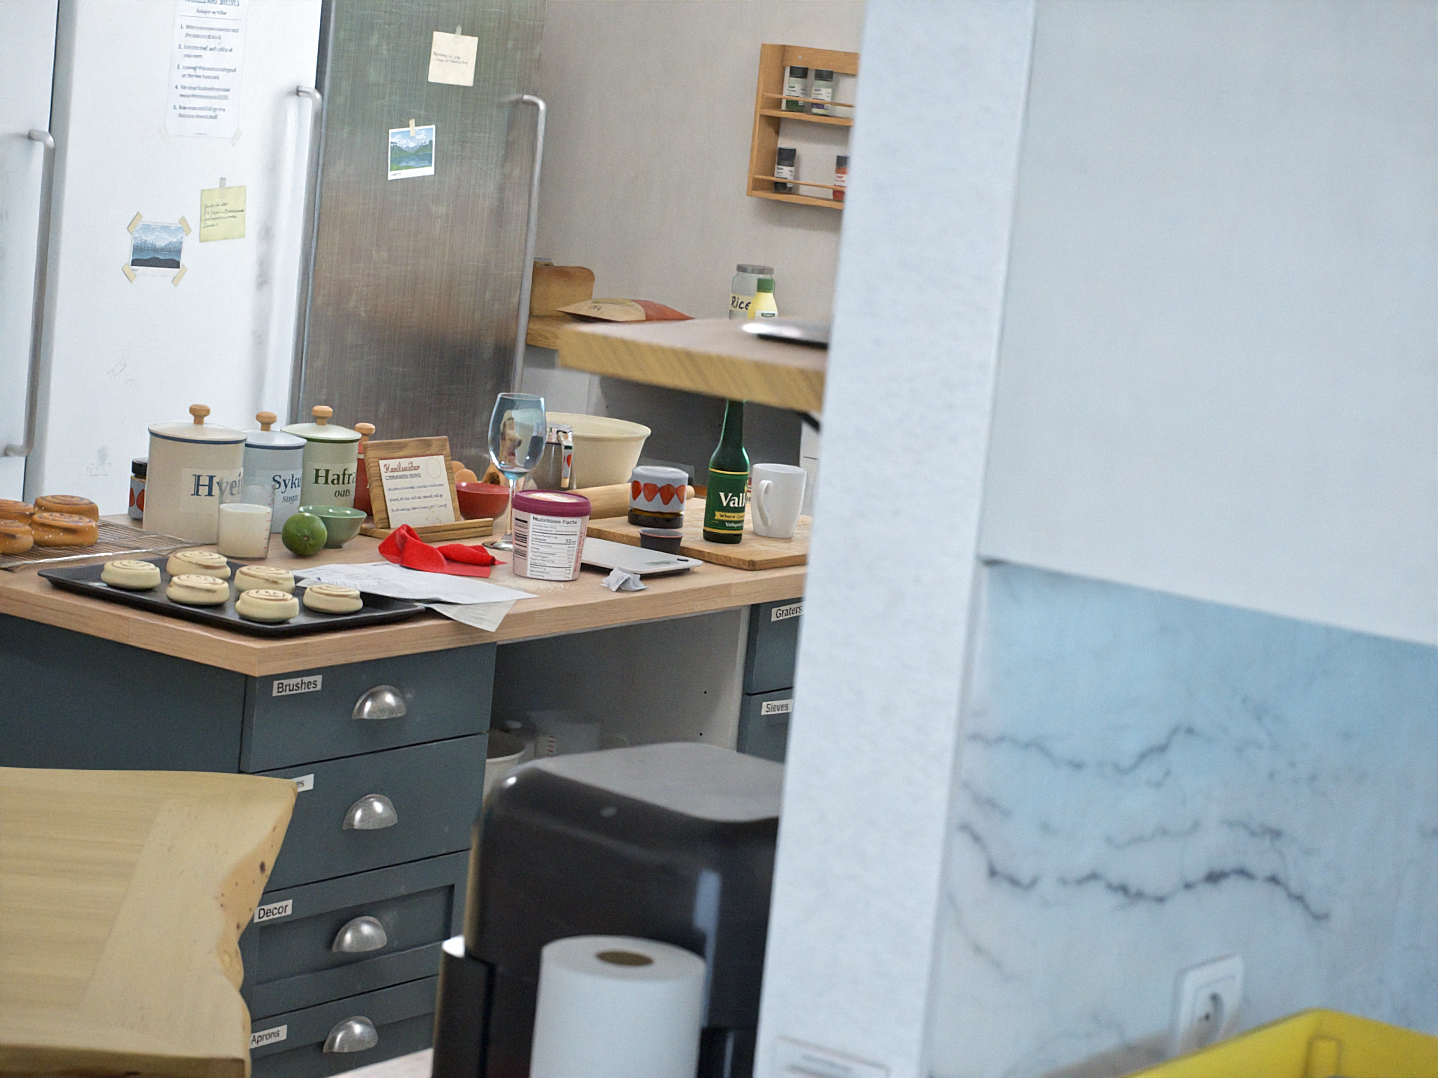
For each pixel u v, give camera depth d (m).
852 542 2.396
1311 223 2.204
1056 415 2.307
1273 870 2.740
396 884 5.148
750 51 9.119
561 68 9.437
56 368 7.489
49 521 5.241
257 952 4.951
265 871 4.398
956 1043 2.411
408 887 5.171
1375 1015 2.928
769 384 2.459
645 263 9.336
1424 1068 2.657
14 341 7.385
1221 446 2.246
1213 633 2.602
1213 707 2.621
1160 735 2.565
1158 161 2.256
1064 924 2.500
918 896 2.387
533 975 2.800
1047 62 2.294
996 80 2.314
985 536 2.341
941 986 2.384
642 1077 2.612
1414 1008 2.986
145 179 7.598
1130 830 2.553
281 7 7.830
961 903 2.387
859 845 2.409
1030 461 2.320
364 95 8.089
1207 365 2.248
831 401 2.397
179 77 7.625
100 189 7.503
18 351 7.398
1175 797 2.598
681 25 9.226
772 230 9.120
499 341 8.593
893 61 2.354
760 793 2.834
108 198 7.525
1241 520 2.242
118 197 7.546
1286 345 2.218
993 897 2.418
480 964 2.837
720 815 2.750
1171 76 2.248
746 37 9.123
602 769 2.861
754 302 8.570
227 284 7.840
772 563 5.782
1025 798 2.430
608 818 2.763
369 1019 5.150
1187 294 2.252
